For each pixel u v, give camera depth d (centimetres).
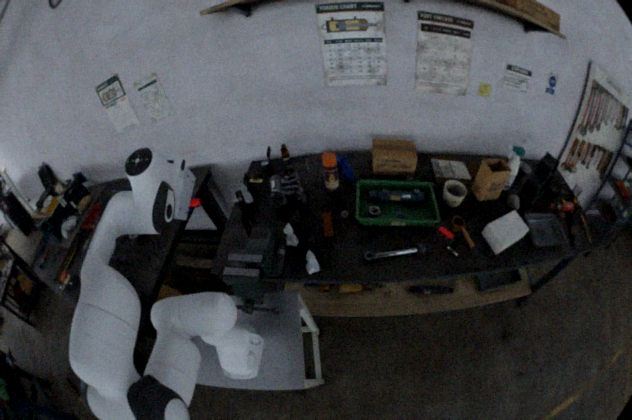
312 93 108.1
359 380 123.1
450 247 81.8
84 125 121.3
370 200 101.3
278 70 99.6
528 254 69.8
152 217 39.1
